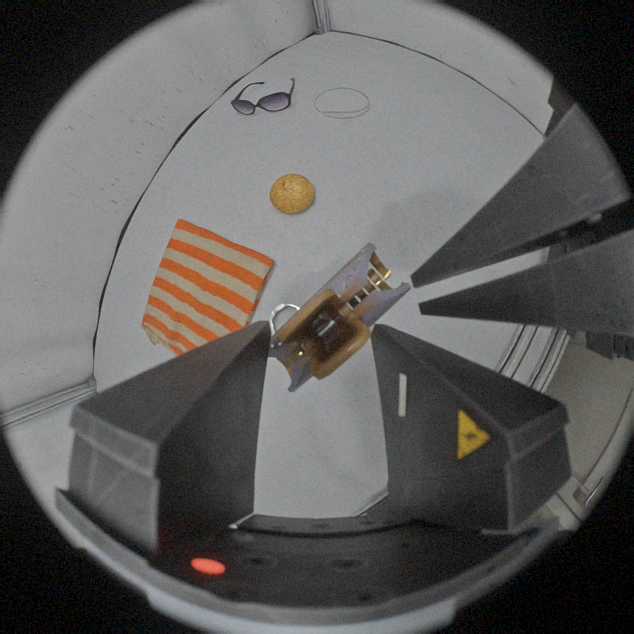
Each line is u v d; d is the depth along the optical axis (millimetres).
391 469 68
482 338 318
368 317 104
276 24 184
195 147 354
